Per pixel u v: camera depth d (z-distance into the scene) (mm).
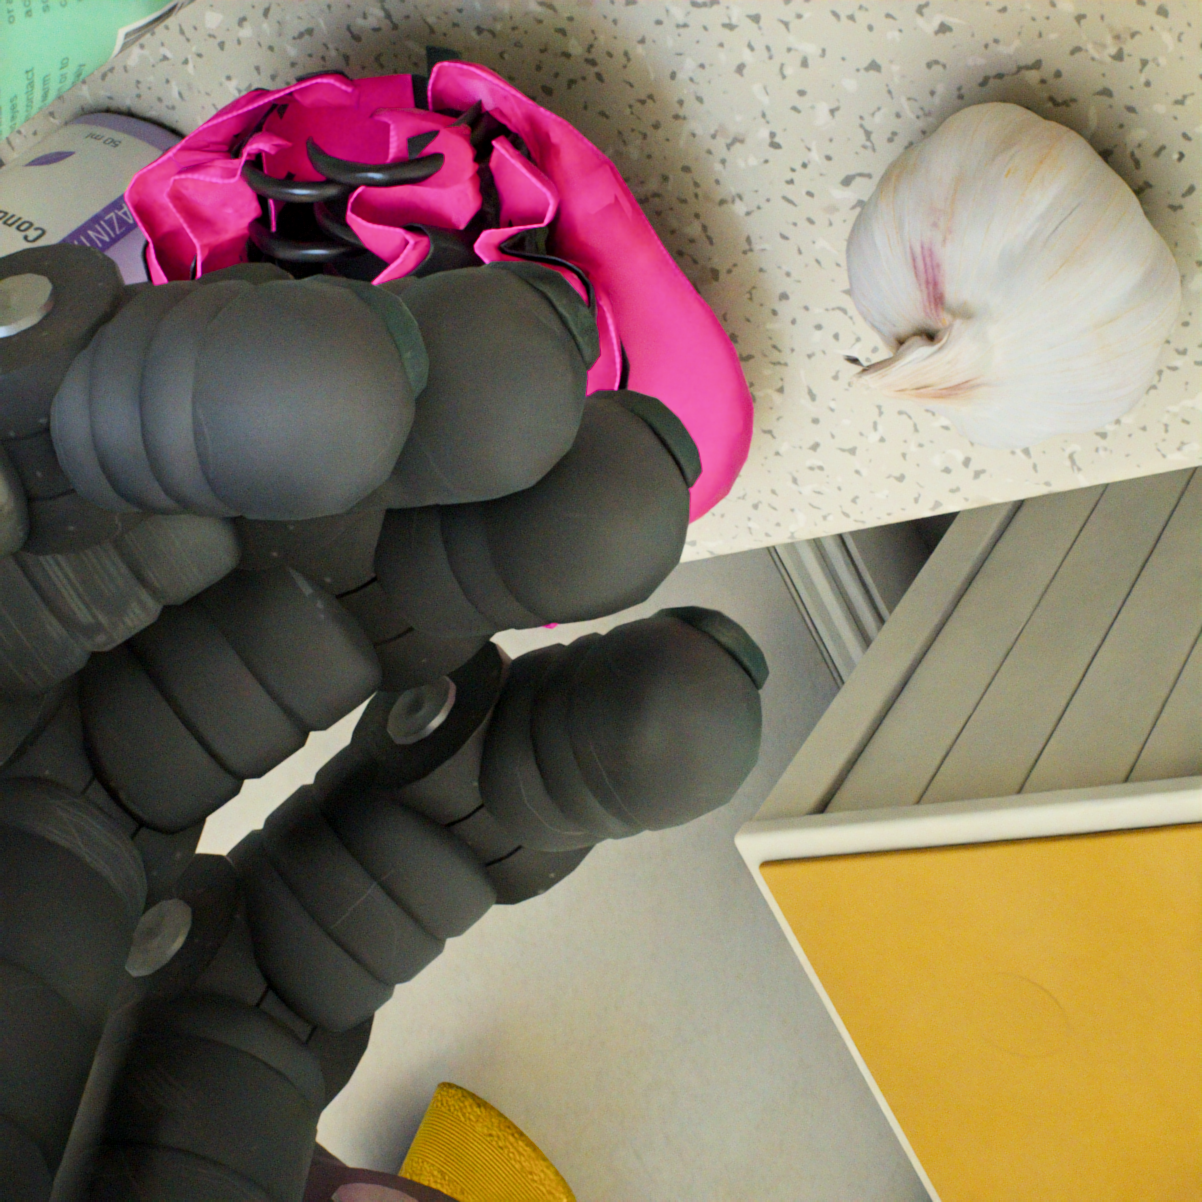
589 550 146
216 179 362
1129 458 380
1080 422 339
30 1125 139
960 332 327
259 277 144
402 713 166
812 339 399
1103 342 329
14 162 434
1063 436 384
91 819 152
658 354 376
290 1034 161
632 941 1286
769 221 389
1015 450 391
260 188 357
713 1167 1312
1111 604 1152
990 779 1067
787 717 1424
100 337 121
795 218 386
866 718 1164
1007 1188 1151
